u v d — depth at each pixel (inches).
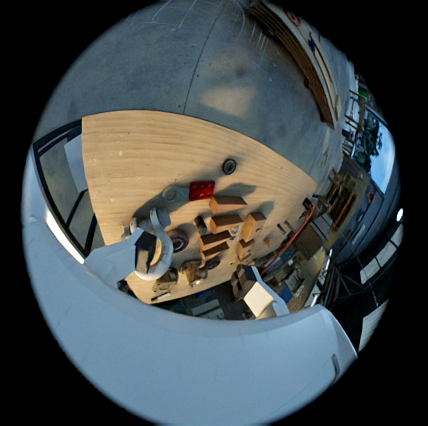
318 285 138.31
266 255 38.97
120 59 9.65
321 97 30.93
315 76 20.22
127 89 17.31
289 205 22.32
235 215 14.79
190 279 15.74
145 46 10.60
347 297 77.95
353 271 125.95
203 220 12.21
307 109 43.41
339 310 83.46
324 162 97.45
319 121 53.11
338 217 187.47
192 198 10.32
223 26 11.40
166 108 26.47
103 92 13.42
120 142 5.34
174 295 24.55
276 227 25.95
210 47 17.25
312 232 36.39
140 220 9.44
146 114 5.21
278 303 2.21
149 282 16.37
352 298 67.51
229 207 11.51
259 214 16.79
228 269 27.69
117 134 4.94
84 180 17.79
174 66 18.87
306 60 15.15
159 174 8.02
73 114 10.07
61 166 14.62
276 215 21.68
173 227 11.74
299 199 23.71
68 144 10.28
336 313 88.43
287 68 25.26
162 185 8.64
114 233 8.70
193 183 9.50
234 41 16.46
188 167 8.76
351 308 60.22
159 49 13.22
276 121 43.32
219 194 11.84
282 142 52.84
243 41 16.54
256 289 2.76
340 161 149.39
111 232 8.47
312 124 52.59
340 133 81.37
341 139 93.50
